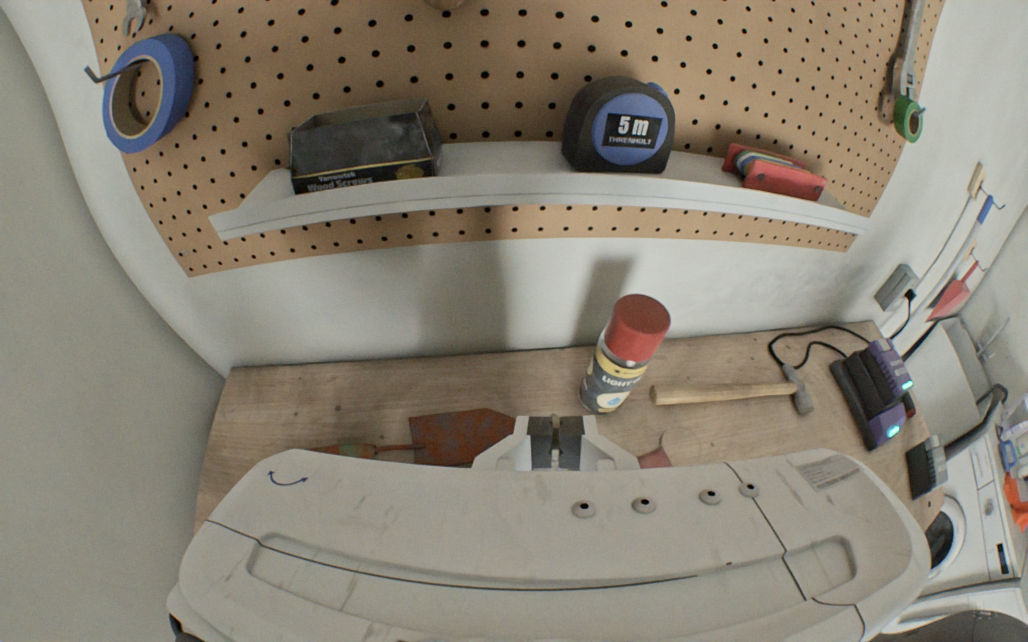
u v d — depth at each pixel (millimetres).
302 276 363
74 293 175
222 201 238
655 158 207
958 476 420
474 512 77
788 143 244
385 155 176
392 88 198
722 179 229
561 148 240
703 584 52
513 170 210
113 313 259
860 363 454
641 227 333
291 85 176
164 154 175
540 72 201
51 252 117
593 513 73
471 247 365
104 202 187
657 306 338
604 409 451
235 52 134
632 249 389
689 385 479
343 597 52
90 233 192
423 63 186
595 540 66
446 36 172
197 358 452
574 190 189
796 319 568
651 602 50
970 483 330
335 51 164
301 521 70
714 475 81
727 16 149
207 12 87
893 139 201
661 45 181
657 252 396
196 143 183
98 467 184
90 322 210
